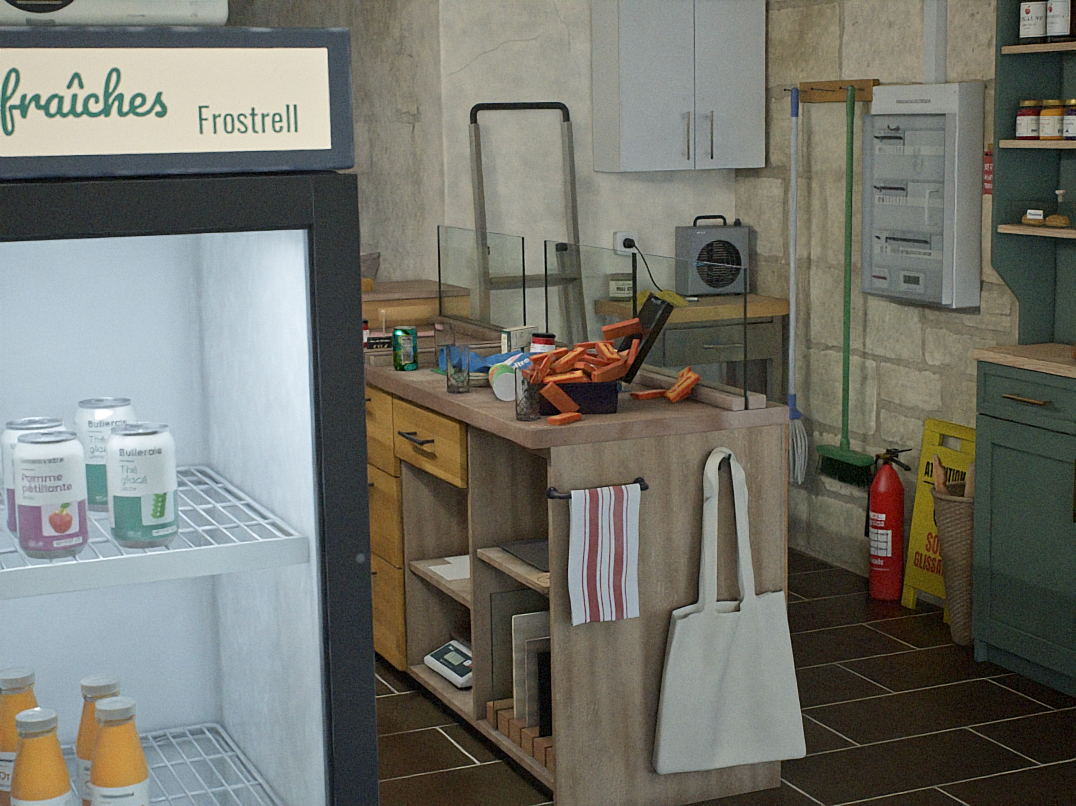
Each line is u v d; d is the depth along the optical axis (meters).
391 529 4.857
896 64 5.713
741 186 6.664
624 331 4.201
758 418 4.078
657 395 4.259
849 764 4.372
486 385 4.506
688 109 6.310
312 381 1.695
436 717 4.765
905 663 5.154
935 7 5.439
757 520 4.111
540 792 4.227
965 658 5.192
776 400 6.420
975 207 5.363
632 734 4.055
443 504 4.854
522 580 4.115
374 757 1.767
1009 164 4.964
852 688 4.941
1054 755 4.411
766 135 6.482
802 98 6.176
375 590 5.031
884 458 5.770
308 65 1.650
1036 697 4.841
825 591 5.934
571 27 6.355
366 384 4.957
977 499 5.067
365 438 1.718
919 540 5.678
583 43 6.382
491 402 4.239
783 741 4.103
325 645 1.735
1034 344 5.078
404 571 4.848
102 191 1.588
